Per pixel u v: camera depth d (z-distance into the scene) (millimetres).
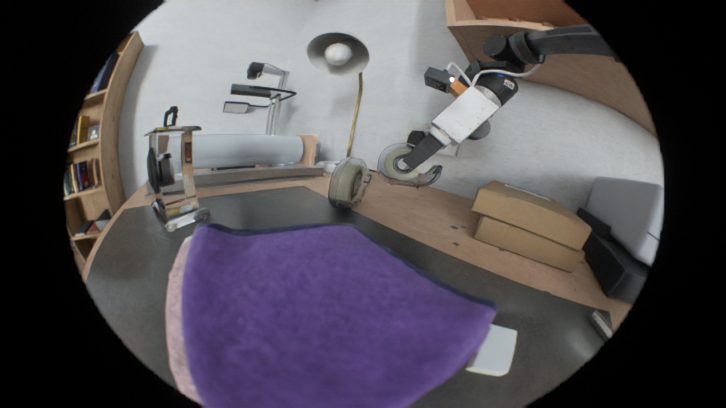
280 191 258
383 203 273
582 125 155
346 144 674
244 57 734
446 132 204
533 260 129
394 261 89
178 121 638
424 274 81
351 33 216
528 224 135
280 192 253
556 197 242
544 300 67
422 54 384
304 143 420
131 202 100
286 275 65
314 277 67
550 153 240
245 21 507
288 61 987
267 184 287
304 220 179
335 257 84
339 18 569
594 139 138
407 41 397
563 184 226
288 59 975
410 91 452
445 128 203
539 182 271
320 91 748
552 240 113
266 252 77
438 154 441
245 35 608
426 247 156
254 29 613
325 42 261
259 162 340
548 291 76
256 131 1112
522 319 57
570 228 95
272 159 354
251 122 1052
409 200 307
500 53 125
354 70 317
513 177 316
